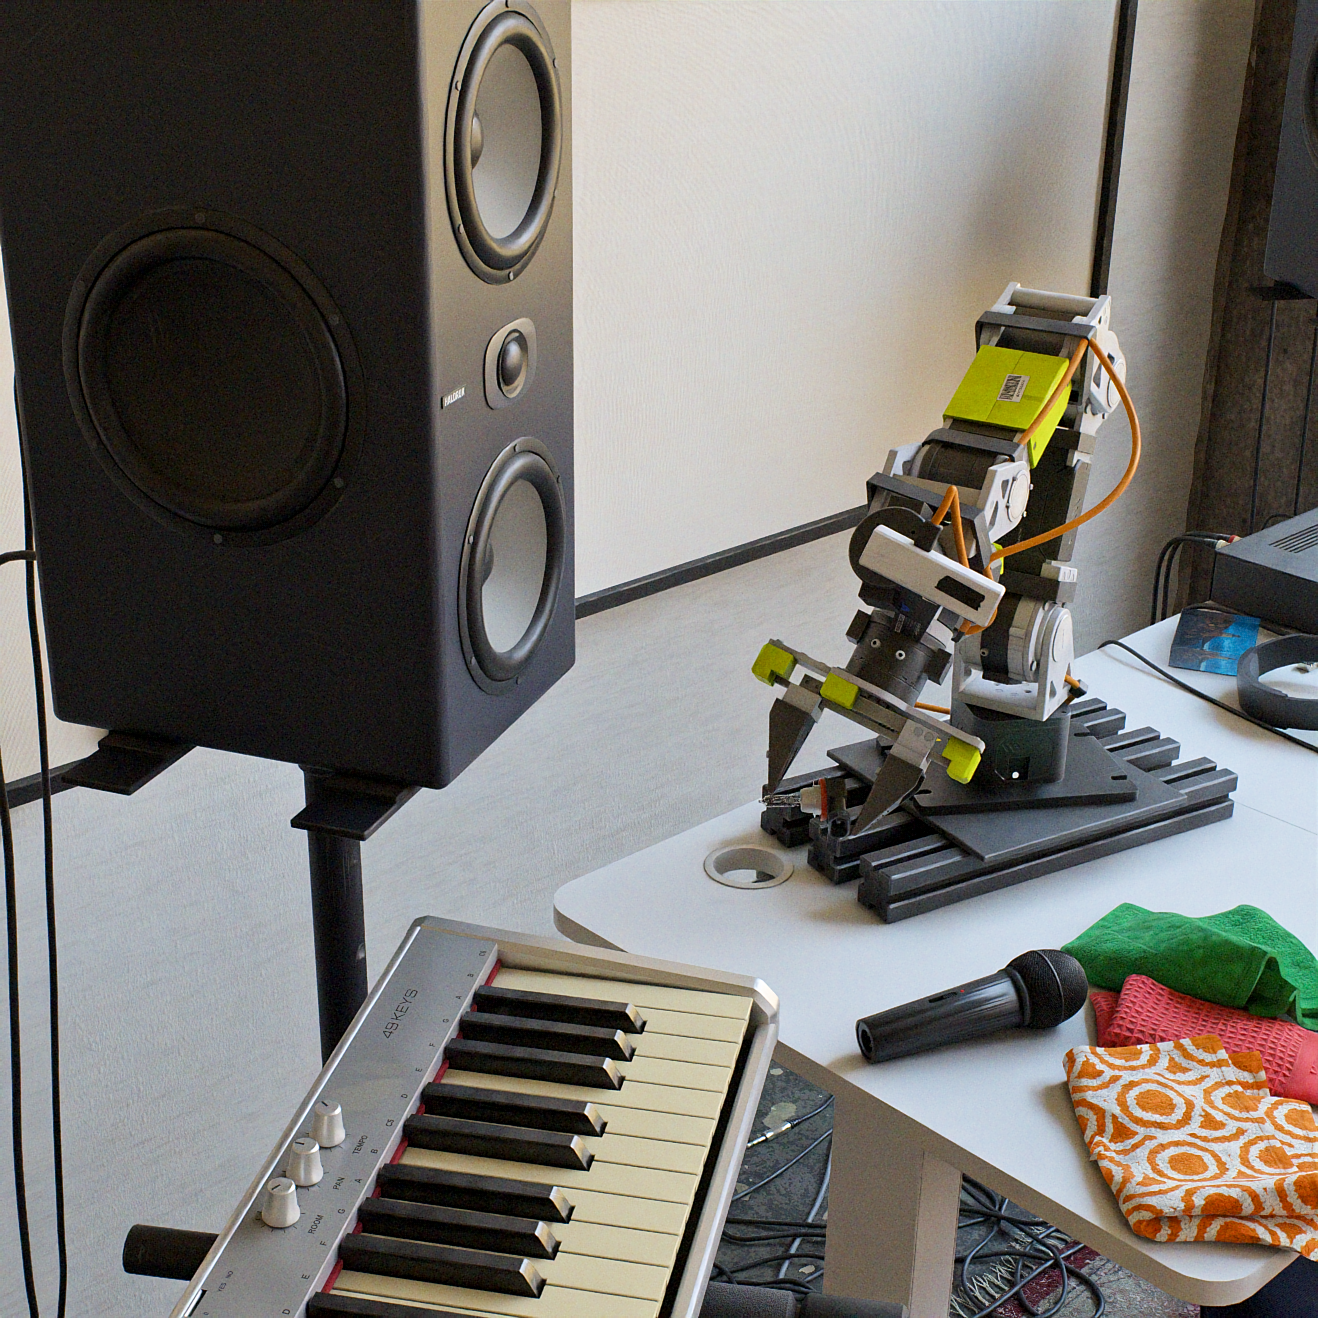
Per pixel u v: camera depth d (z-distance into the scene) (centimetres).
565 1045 112.8
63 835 190.5
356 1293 95.1
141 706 130.4
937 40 230.5
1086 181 258.3
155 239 117.0
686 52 204.9
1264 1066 136.0
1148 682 196.5
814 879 160.8
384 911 221.9
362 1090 106.6
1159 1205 121.7
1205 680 197.2
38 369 123.7
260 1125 218.8
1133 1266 122.3
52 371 123.4
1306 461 298.6
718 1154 108.1
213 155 114.4
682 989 118.8
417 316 113.6
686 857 163.5
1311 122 242.8
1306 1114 132.2
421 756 124.3
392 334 114.6
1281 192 251.4
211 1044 210.7
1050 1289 238.3
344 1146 102.4
